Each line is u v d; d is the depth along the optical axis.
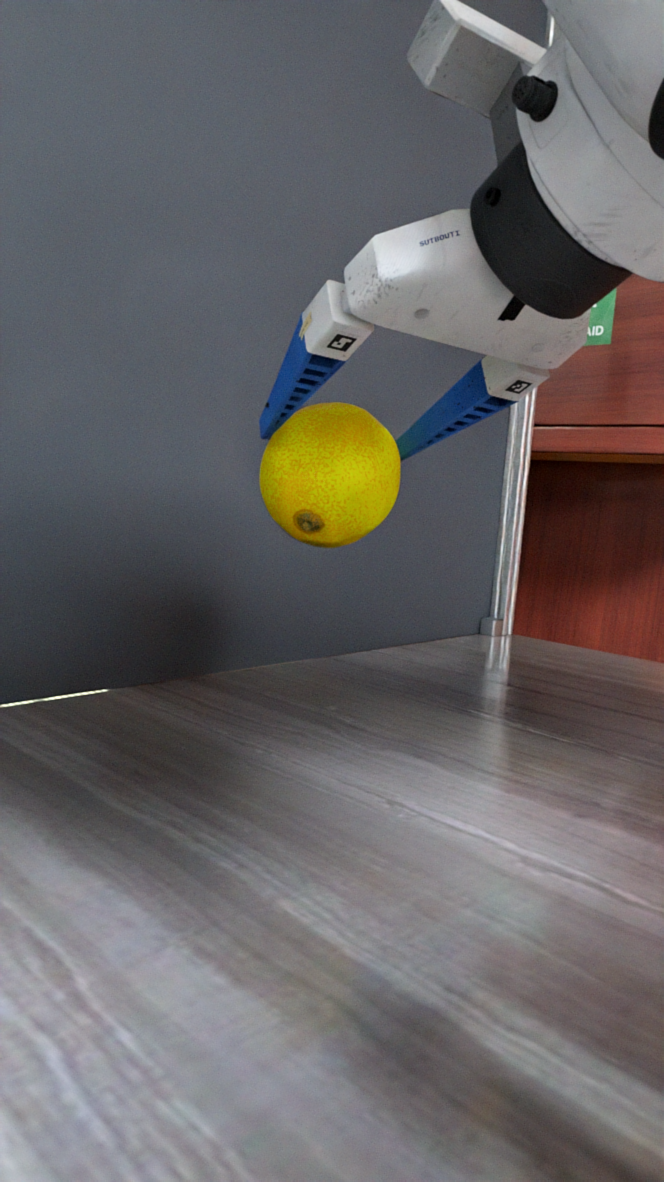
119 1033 0.194
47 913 0.245
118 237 0.473
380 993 0.218
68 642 0.486
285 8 0.542
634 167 0.225
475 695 0.572
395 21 0.625
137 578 0.517
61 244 0.448
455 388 0.402
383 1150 0.164
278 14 0.538
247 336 0.558
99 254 0.466
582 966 0.238
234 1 0.510
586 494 1.086
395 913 0.261
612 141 0.224
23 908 0.247
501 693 0.585
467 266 0.287
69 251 0.452
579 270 0.270
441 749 0.441
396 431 0.698
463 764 0.418
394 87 0.635
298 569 0.629
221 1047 0.192
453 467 0.772
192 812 0.330
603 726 0.513
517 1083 0.187
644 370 0.878
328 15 0.572
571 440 0.940
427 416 0.422
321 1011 0.208
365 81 0.610
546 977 0.231
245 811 0.336
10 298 0.430
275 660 0.624
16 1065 0.180
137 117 0.471
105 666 0.508
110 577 0.502
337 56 0.584
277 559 0.610
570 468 1.100
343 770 0.395
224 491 0.562
